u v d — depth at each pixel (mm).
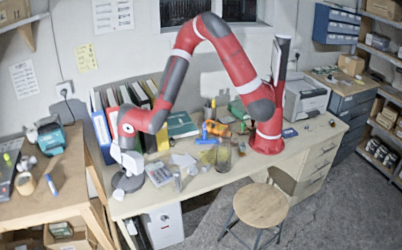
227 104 1667
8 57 858
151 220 1207
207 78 1482
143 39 1174
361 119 1860
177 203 1219
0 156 863
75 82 1123
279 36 912
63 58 1024
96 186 1408
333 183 1952
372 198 1730
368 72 2173
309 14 1544
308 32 1637
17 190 756
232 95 1644
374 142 2090
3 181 730
